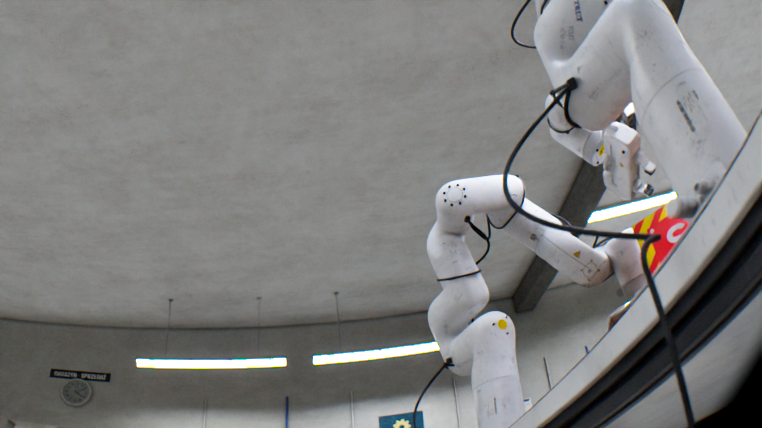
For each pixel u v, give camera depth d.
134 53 3.517
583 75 0.554
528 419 0.526
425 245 4.488
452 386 4.458
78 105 3.803
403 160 3.887
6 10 3.412
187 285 5.026
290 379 4.923
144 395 4.999
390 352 4.336
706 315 0.263
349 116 3.678
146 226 4.519
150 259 4.806
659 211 0.757
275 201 4.220
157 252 4.731
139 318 5.509
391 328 5.149
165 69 3.568
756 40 2.994
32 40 3.525
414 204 4.167
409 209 4.205
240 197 4.217
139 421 4.768
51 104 3.820
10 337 5.675
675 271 0.310
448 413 4.239
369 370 4.828
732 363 0.487
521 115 3.579
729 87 3.282
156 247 4.687
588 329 4.443
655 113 0.432
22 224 4.675
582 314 4.606
